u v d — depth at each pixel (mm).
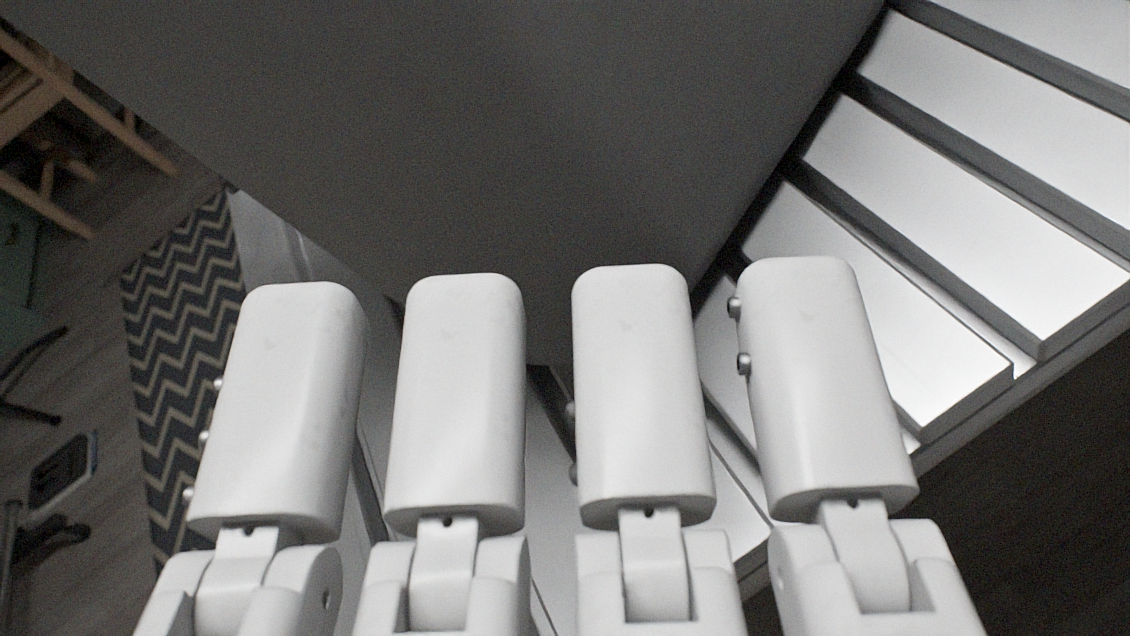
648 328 80
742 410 229
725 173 233
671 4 186
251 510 71
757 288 83
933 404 205
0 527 1823
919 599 64
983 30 267
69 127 2965
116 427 1829
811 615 63
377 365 315
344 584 262
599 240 202
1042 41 252
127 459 1739
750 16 213
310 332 82
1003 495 900
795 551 67
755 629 944
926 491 940
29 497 1797
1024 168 230
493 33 149
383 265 206
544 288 208
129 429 1800
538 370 290
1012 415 942
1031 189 231
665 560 68
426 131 155
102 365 2018
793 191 265
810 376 76
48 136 2782
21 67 2185
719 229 242
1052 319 203
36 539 1577
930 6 285
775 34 226
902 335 219
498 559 69
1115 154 220
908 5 296
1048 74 253
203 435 79
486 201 175
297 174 164
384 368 312
